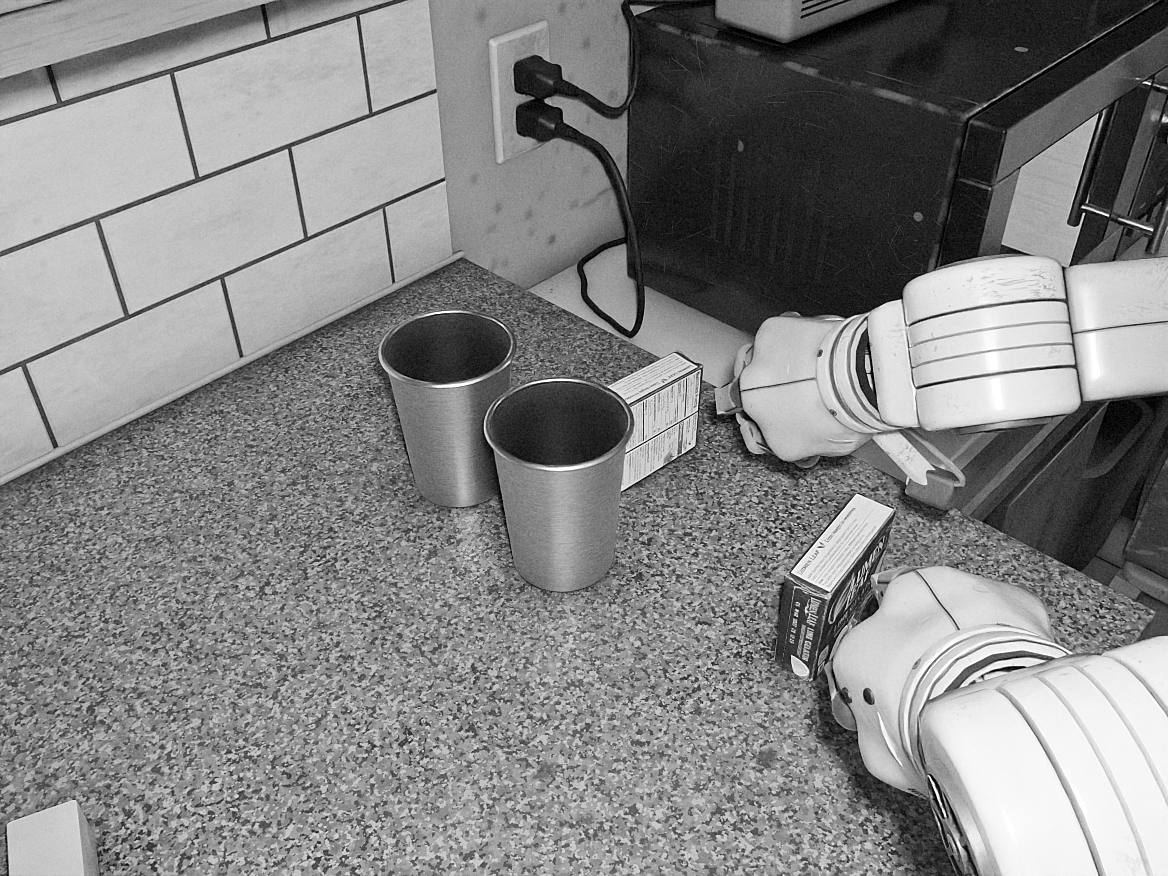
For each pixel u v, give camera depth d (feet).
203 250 2.679
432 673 2.112
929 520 2.429
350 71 2.768
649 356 2.925
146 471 2.578
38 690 2.088
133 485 2.540
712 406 2.754
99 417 2.667
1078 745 0.818
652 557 2.347
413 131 2.999
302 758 1.966
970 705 0.885
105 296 2.542
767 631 2.186
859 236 2.909
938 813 0.934
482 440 2.354
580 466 2.014
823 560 2.008
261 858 1.817
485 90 3.162
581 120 3.517
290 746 1.986
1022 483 3.989
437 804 1.892
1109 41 2.928
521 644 2.165
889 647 1.230
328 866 1.805
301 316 2.990
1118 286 1.529
